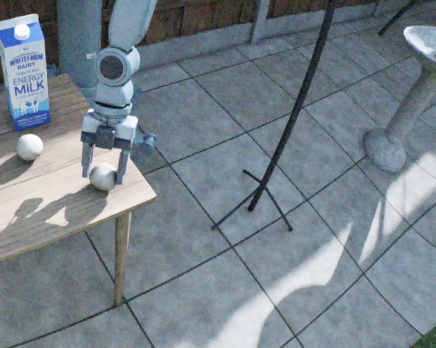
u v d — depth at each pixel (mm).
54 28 1724
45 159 885
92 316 1249
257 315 1217
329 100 2015
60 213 790
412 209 1467
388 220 1436
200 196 1581
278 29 2421
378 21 2873
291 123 1178
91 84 1548
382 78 2218
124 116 731
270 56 2285
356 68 2273
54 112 988
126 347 1170
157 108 1937
